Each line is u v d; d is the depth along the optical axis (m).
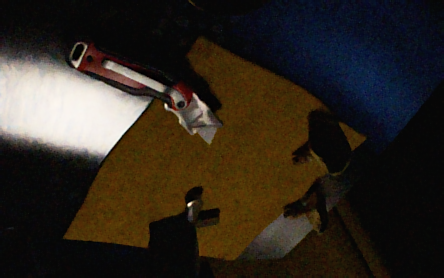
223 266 1.162
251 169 0.431
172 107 0.305
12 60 0.258
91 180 0.374
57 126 0.314
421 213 0.915
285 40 0.312
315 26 0.309
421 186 1.073
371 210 0.762
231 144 0.391
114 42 0.261
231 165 0.416
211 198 0.451
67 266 1.743
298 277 0.879
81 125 0.321
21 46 0.252
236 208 0.483
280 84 0.347
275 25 0.299
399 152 1.190
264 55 0.319
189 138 0.367
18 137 0.310
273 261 0.984
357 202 0.765
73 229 0.422
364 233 0.727
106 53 0.256
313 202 0.485
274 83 0.344
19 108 0.290
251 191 0.464
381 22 0.322
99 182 0.377
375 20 0.319
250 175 0.439
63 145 0.331
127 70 0.268
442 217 0.993
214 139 0.378
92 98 0.304
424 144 2.120
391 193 0.891
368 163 0.499
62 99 0.296
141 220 0.445
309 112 0.386
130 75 0.271
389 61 0.363
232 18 0.284
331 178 0.499
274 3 0.283
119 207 0.415
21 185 0.351
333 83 0.366
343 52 0.339
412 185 1.029
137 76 0.272
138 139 0.349
